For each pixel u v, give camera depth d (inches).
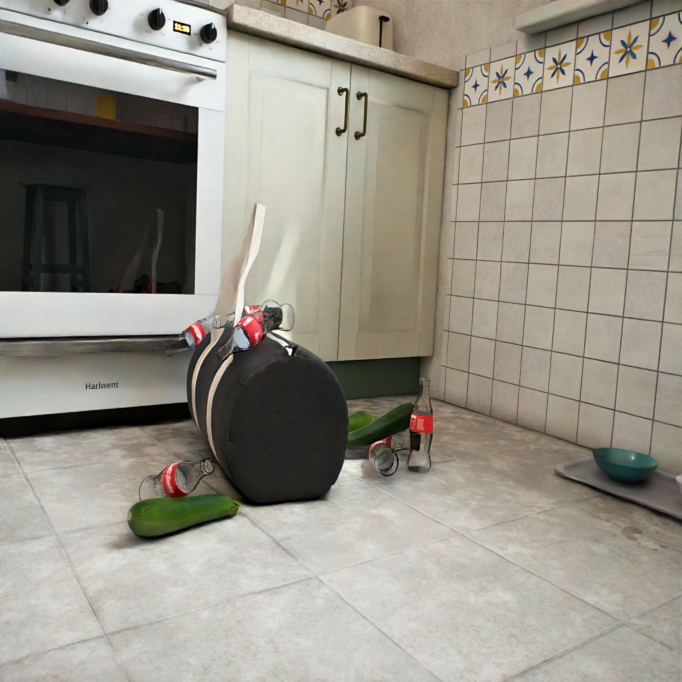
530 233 70.85
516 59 71.86
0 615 30.61
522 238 71.73
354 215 74.49
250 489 45.15
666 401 58.71
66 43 52.15
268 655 28.89
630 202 61.13
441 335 83.16
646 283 60.01
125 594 33.11
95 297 57.93
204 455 55.75
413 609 33.44
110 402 60.16
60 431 59.95
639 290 60.59
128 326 59.95
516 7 72.07
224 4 85.97
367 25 82.72
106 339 58.53
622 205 61.81
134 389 61.34
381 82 74.59
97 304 58.10
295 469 46.16
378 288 77.82
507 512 47.32
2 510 42.15
